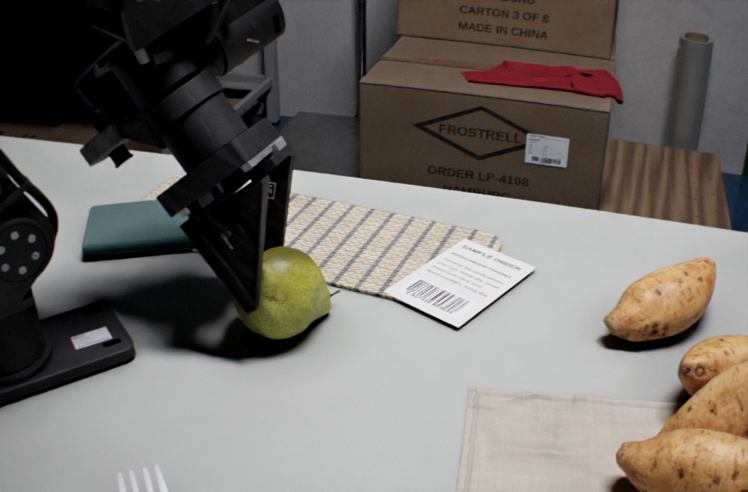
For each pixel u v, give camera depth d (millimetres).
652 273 661
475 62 2196
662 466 484
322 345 653
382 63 2178
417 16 2349
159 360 632
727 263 759
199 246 601
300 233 792
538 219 827
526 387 611
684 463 478
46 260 558
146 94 584
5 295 544
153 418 576
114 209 804
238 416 581
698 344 575
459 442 562
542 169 2040
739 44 2697
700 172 2580
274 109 3192
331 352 646
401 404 595
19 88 3591
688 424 524
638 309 637
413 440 564
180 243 761
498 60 2215
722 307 698
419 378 620
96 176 903
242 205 589
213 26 583
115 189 876
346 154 2811
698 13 2689
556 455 549
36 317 591
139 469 532
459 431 571
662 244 788
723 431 509
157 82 579
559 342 658
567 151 1998
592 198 2039
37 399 586
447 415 585
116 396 594
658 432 565
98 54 3394
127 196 862
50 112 3134
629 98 2907
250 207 589
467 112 2022
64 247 773
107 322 650
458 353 646
